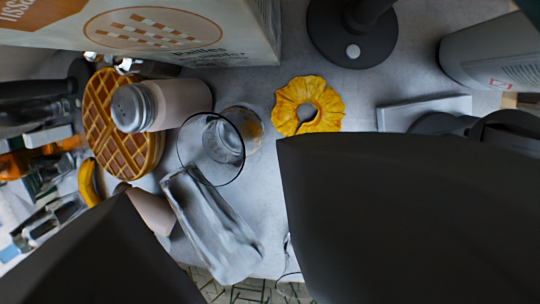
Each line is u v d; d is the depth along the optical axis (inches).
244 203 9.76
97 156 8.74
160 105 4.88
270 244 10.63
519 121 2.11
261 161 8.71
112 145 8.26
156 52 3.85
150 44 3.12
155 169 10.00
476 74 4.09
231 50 4.41
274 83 7.33
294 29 6.37
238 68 7.30
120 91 3.89
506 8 3.49
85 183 10.62
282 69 7.07
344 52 5.95
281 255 10.88
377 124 7.22
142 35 2.51
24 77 9.10
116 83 6.78
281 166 2.37
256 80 7.39
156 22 2.10
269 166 8.74
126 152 8.35
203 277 73.52
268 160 8.64
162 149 9.16
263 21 3.00
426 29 5.23
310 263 2.05
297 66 6.93
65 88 7.26
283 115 7.54
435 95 6.19
